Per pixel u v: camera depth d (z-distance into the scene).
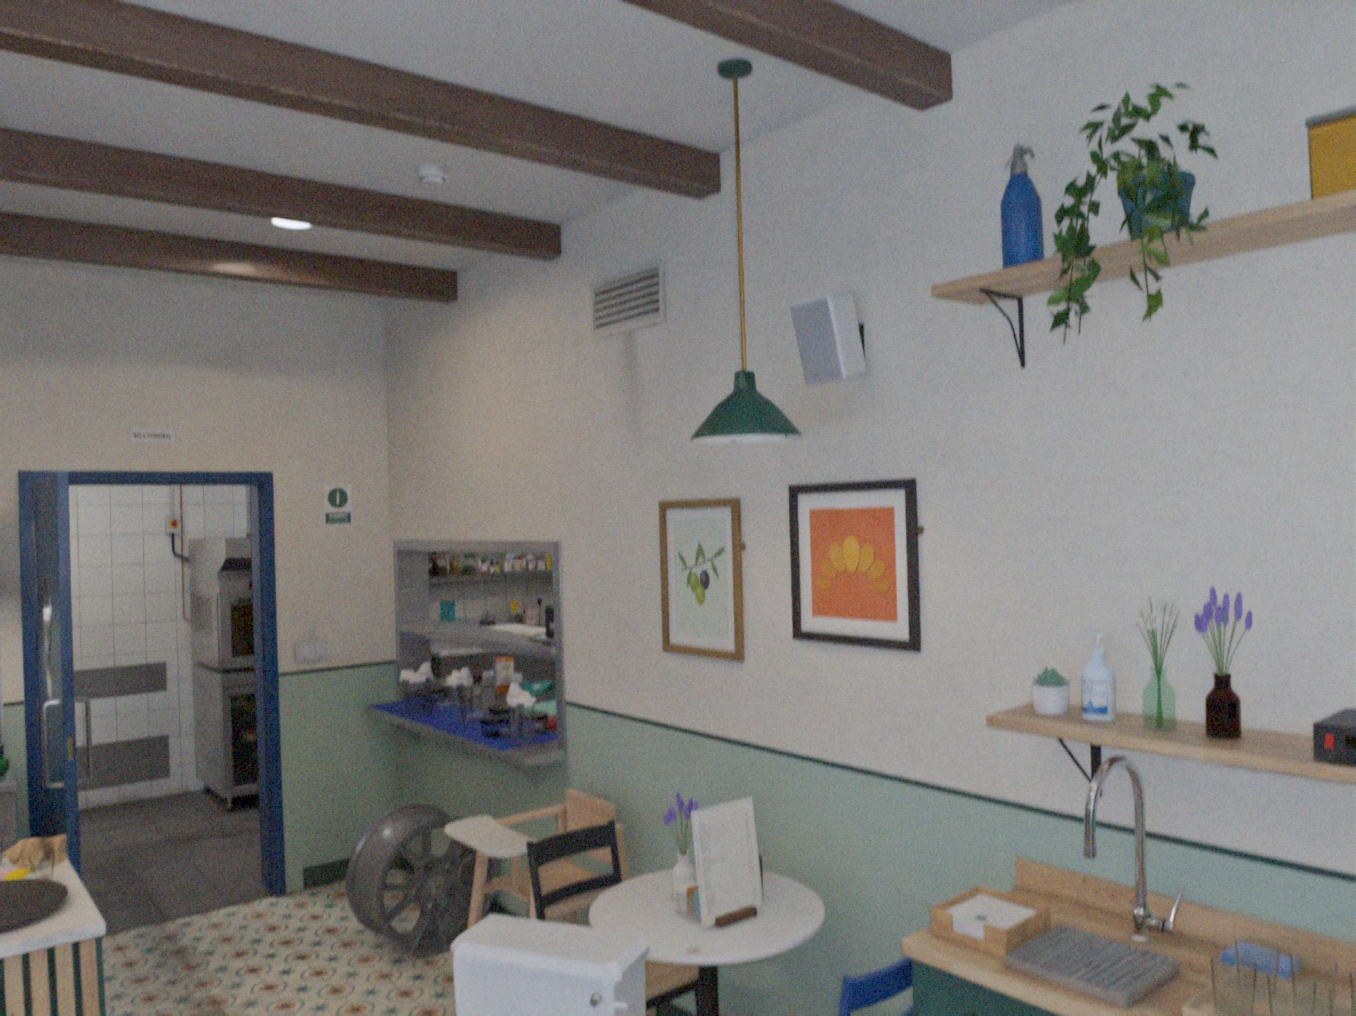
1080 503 2.315
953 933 2.132
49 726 3.936
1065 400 2.341
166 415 4.664
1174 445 2.143
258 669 5.032
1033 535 2.411
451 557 7.970
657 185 3.180
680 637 3.448
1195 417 2.107
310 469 5.087
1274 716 1.989
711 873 2.640
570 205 3.771
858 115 2.812
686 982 2.964
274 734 4.917
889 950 2.766
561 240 4.008
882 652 2.776
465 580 7.948
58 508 3.501
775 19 2.159
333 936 4.417
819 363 2.731
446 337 4.802
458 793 4.777
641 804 3.648
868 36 2.354
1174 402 2.141
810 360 2.752
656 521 3.555
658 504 3.509
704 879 2.624
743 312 2.605
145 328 4.614
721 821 2.684
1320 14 1.894
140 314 4.602
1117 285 2.236
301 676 5.030
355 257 4.399
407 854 4.140
